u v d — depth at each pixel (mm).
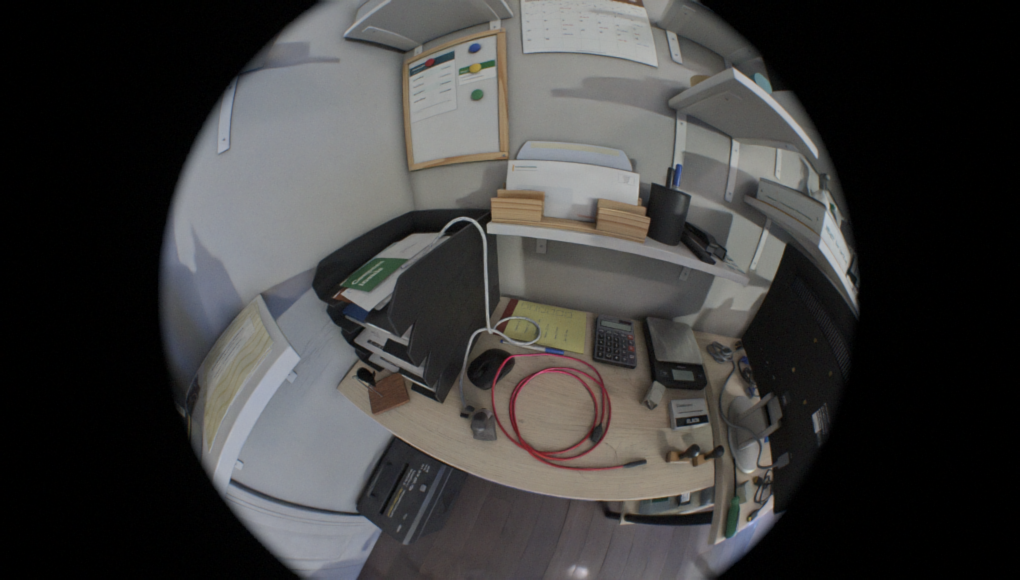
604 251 443
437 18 109
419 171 452
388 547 288
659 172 291
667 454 212
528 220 320
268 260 172
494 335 478
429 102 317
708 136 185
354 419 382
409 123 358
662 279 425
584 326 487
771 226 187
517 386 365
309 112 132
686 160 247
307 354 269
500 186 428
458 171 430
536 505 577
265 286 173
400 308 212
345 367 371
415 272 228
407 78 268
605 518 463
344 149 253
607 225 281
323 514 145
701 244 243
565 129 309
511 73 250
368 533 281
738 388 256
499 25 155
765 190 136
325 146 209
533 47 192
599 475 218
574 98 259
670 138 236
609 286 492
